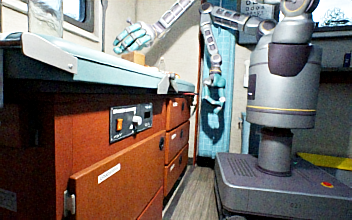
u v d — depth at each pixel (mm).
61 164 367
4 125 348
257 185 861
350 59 1303
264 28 1135
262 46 1105
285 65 843
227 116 1531
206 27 1313
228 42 1448
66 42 323
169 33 1782
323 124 1518
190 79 1748
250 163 1146
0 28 577
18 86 314
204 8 1342
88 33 1222
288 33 804
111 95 503
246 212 845
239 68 1697
